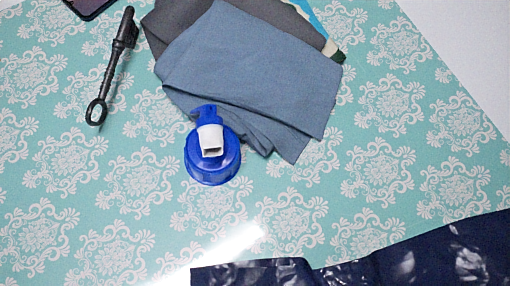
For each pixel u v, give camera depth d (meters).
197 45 0.601
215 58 0.607
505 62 0.670
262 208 0.582
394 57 0.664
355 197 0.590
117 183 0.588
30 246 0.557
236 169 0.592
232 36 0.608
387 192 0.594
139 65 0.647
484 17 0.696
